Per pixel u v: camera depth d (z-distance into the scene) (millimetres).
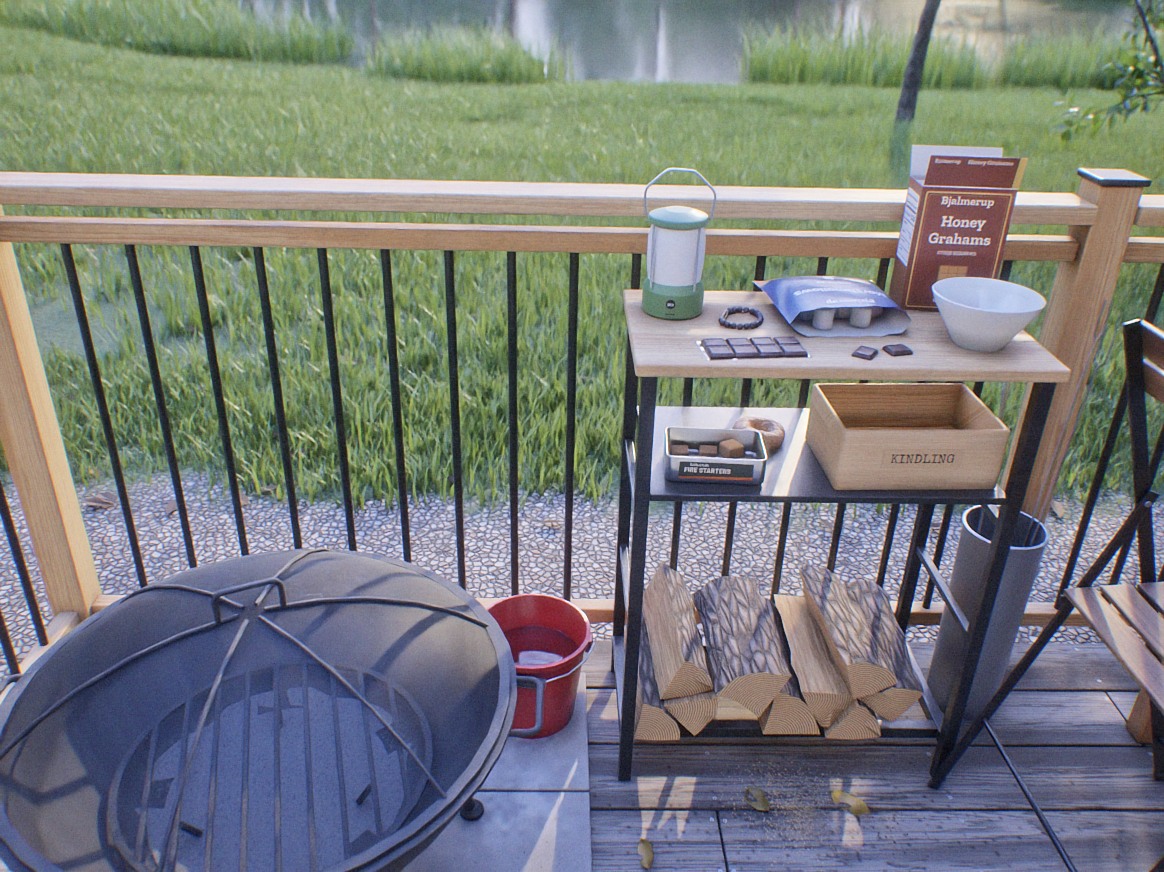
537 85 13425
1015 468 1404
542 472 2624
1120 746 1786
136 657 1162
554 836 1547
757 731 1669
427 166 6510
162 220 1558
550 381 3211
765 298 1546
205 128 7686
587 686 1889
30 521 1772
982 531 1784
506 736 1211
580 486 2625
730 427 1605
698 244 1396
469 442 2716
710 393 3111
